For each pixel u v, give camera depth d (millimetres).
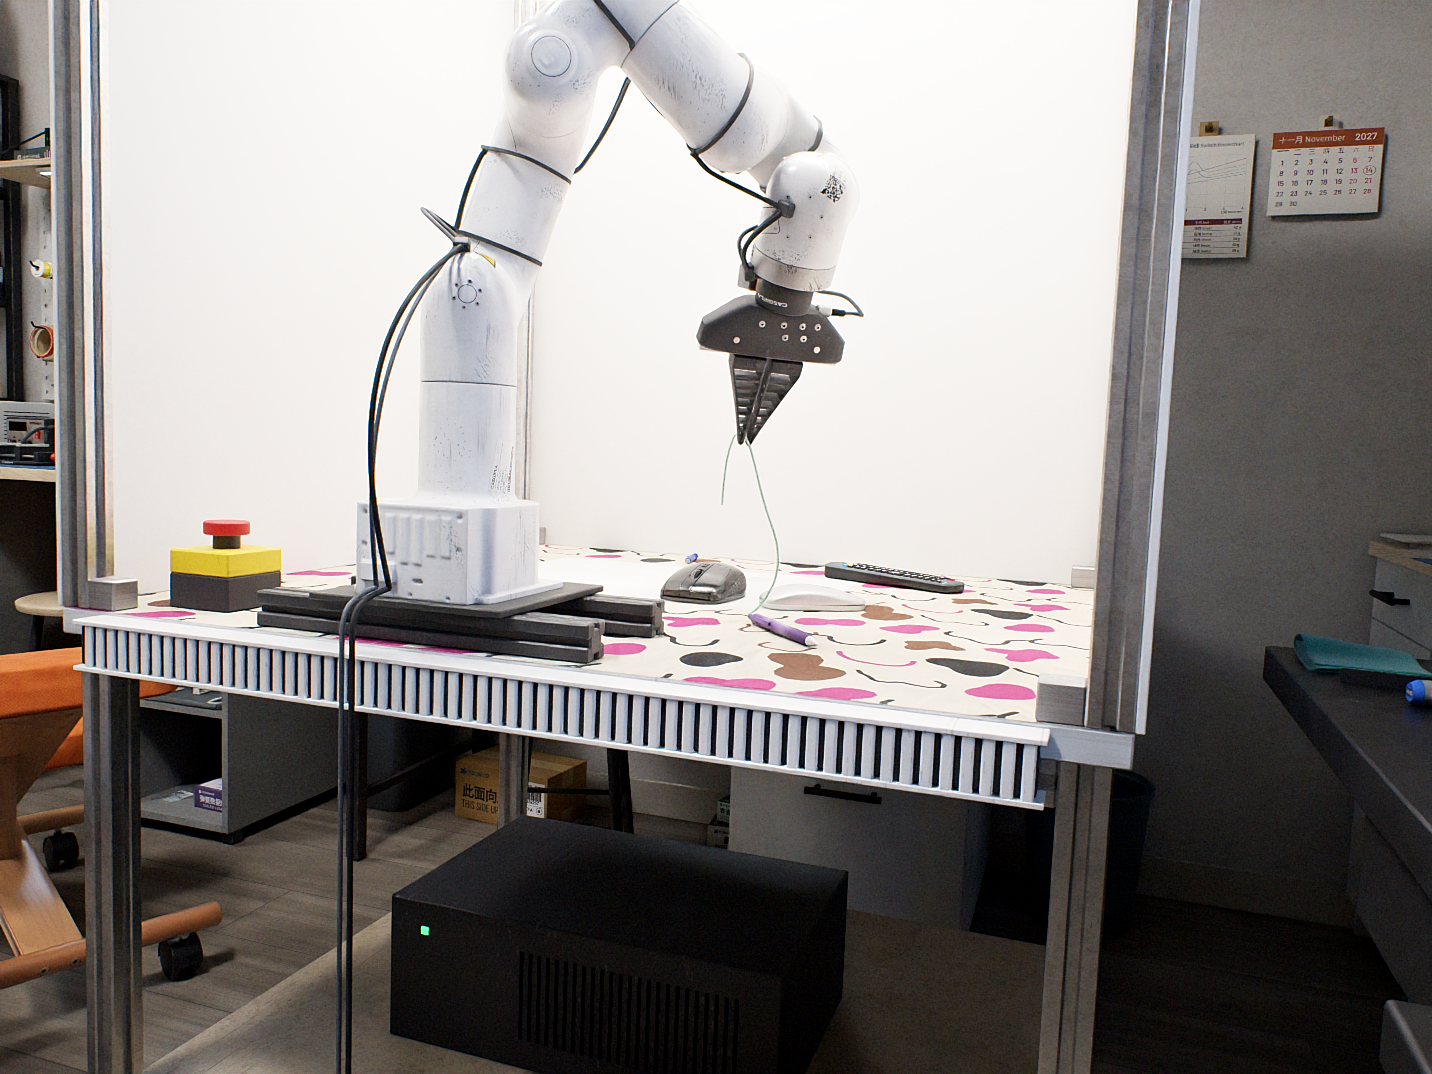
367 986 1245
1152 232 641
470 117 1511
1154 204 640
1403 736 538
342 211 1276
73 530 957
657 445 1601
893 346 1473
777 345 998
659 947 1040
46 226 2982
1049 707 681
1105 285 1376
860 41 1459
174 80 1040
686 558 1484
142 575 1043
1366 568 1999
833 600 1105
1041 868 1985
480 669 786
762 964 1014
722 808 2324
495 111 1570
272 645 847
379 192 1337
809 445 1522
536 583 918
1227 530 2072
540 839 1305
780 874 1228
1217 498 2074
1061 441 1407
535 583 915
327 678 832
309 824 2363
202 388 1096
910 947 1395
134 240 1009
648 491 1611
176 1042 1514
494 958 1096
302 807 2466
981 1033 1195
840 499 1513
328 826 2355
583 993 1063
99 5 926
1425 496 1959
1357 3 1940
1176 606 2111
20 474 2289
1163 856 2152
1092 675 670
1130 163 642
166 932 1644
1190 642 2108
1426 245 1931
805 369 1517
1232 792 2102
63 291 937
